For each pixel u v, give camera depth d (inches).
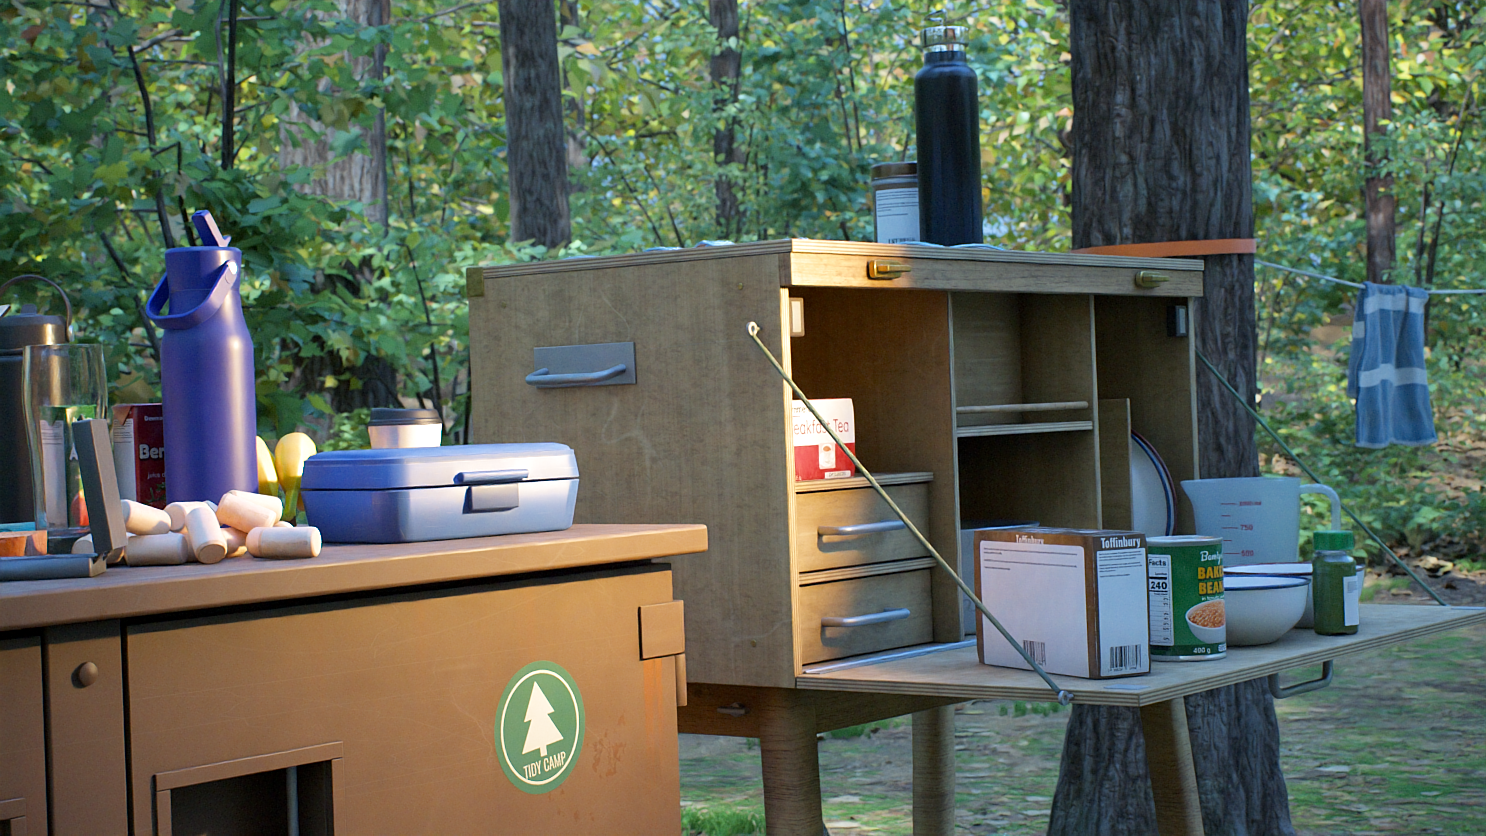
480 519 77.69
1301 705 285.95
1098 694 79.11
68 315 91.20
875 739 269.93
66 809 61.91
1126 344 113.12
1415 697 288.80
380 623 70.57
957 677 84.30
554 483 79.66
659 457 90.45
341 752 69.13
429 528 76.32
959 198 108.06
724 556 88.66
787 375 85.98
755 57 870.38
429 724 72.02
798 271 86.70
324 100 291.99
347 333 272.04
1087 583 82.12
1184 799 110.35
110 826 62.95
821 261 87.82
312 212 273.58
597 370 92.10
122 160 279.48
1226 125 172.85
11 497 90.10
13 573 64.09
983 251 96.26
